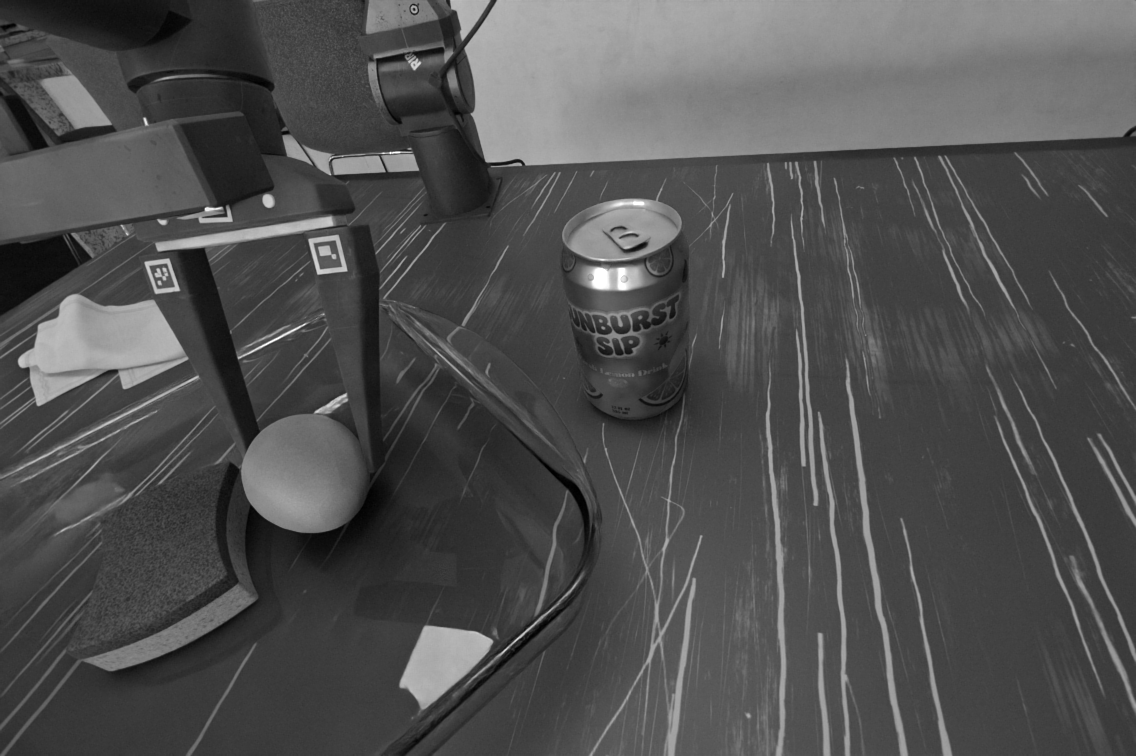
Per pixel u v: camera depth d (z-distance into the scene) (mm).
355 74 1300
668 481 283
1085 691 191
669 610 234
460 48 450
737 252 429
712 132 1361
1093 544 227
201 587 242
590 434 315
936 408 289
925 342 326
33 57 1948
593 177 577
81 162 165
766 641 219
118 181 166
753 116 1310
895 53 1150
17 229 184
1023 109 1160
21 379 461
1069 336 311
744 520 260
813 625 221
